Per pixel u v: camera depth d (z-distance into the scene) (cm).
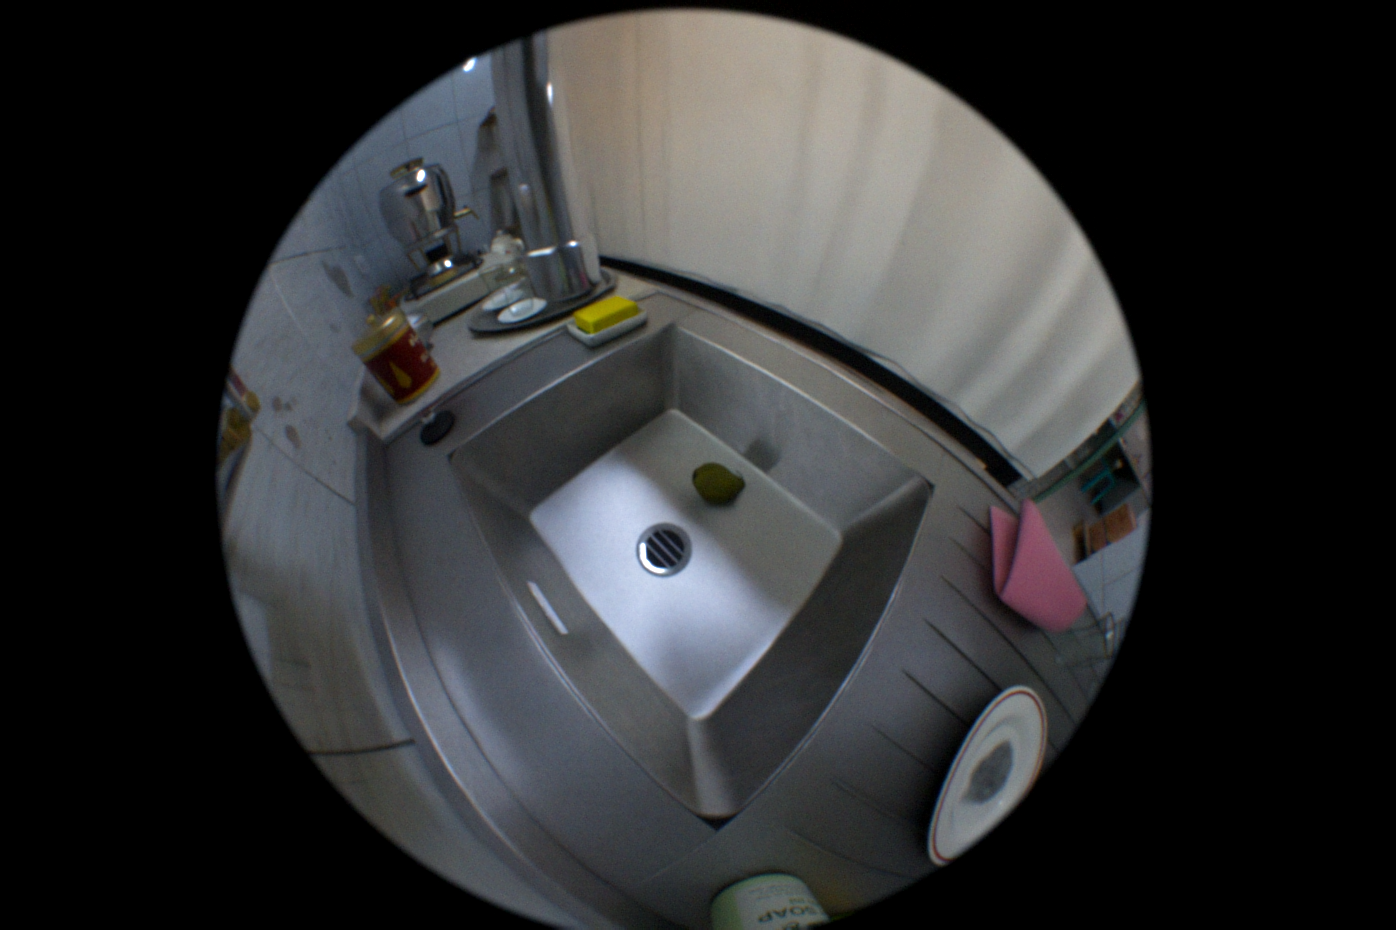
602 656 23.5
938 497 23.1
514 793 10.2
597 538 39.1
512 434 31.5
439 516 21.8
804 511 41.5
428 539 20.5
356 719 6.0
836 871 6.0
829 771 11.5
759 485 44.2
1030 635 13.5
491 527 24.2
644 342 38.7
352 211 33.7
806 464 37.0
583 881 5.7
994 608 16.1
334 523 14.0
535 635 16.9
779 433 37.5
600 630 29.4
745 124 23.8
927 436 27.9
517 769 11.3
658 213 49.0
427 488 23.6
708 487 37.7
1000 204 10.6
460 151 51.0
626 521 40.7
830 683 16.2
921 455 26.2
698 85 20.6
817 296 39.3
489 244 95.9
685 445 48.7
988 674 12.7
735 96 20.0
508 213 90.8
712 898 5.7
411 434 28.1
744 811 10.4
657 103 26.7
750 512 41.5
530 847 6.6
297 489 10.5
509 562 22.3
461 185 64.6
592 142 40.9
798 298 41.9
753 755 15.1
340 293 26.9
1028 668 11.7
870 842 7.1
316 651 6.3
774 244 37.6
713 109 23.9
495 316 45.1
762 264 42.7
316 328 17.5
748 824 9.8
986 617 15.6
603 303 37.3
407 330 26.1
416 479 24.2
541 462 37.7
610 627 32.3
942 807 6.5
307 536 10.1
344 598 11.3
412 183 33.7
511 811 8.6
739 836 9.3
